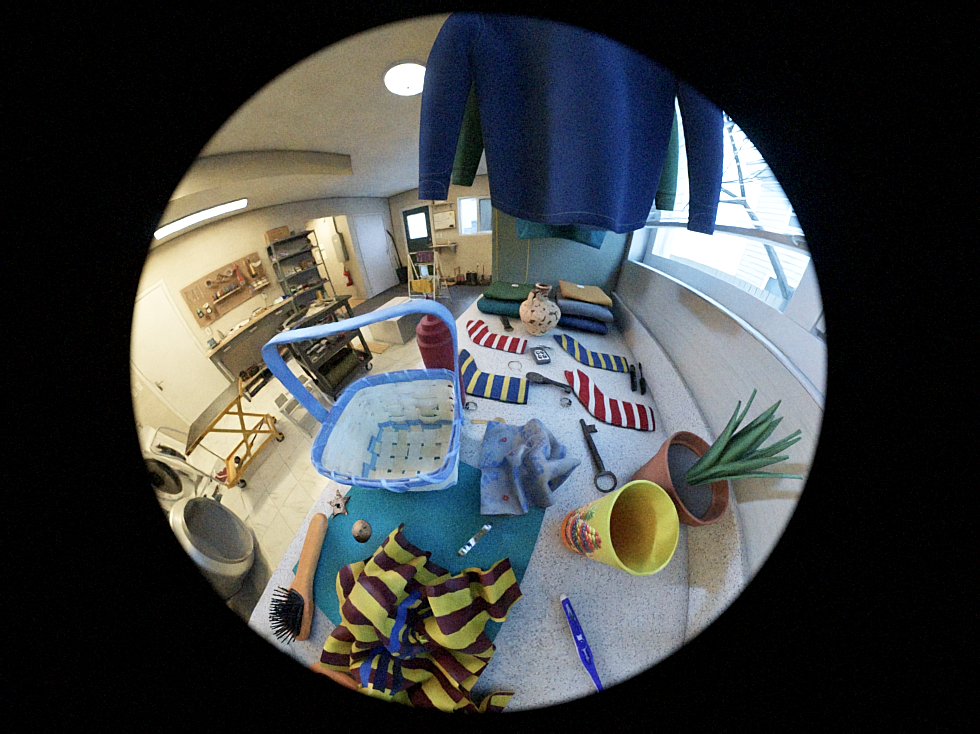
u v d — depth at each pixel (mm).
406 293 3807
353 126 592
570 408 311
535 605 92
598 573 106
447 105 117
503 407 324
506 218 590
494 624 76
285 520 560
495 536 162
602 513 97
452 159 199
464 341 496
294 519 591
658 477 122
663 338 307
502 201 238
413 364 1824
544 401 328
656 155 94
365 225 3007
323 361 1178
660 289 316
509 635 65
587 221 155
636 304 443
